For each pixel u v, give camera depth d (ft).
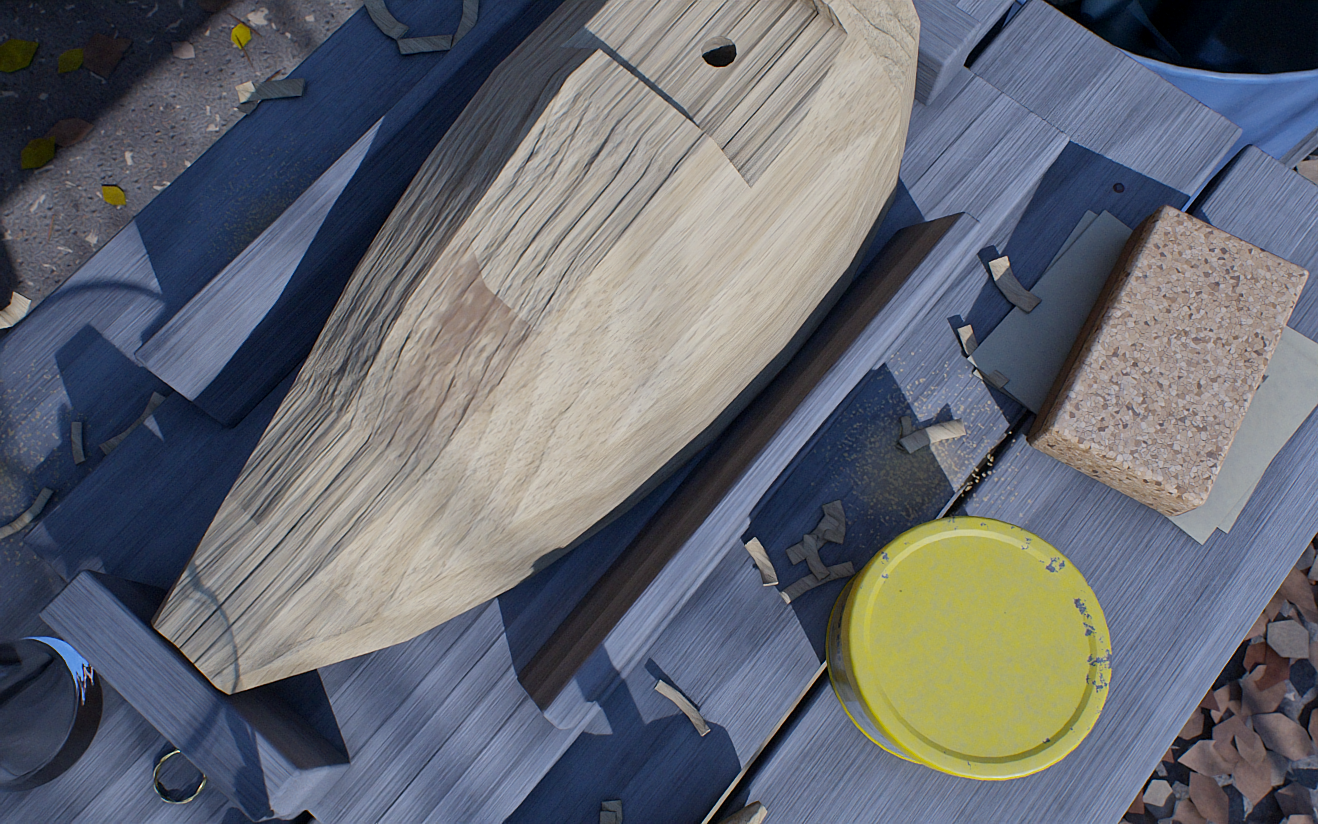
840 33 1.189
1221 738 3.991
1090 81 1.586
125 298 1.489
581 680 1.153
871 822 1.299
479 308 1.100
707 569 1.322
